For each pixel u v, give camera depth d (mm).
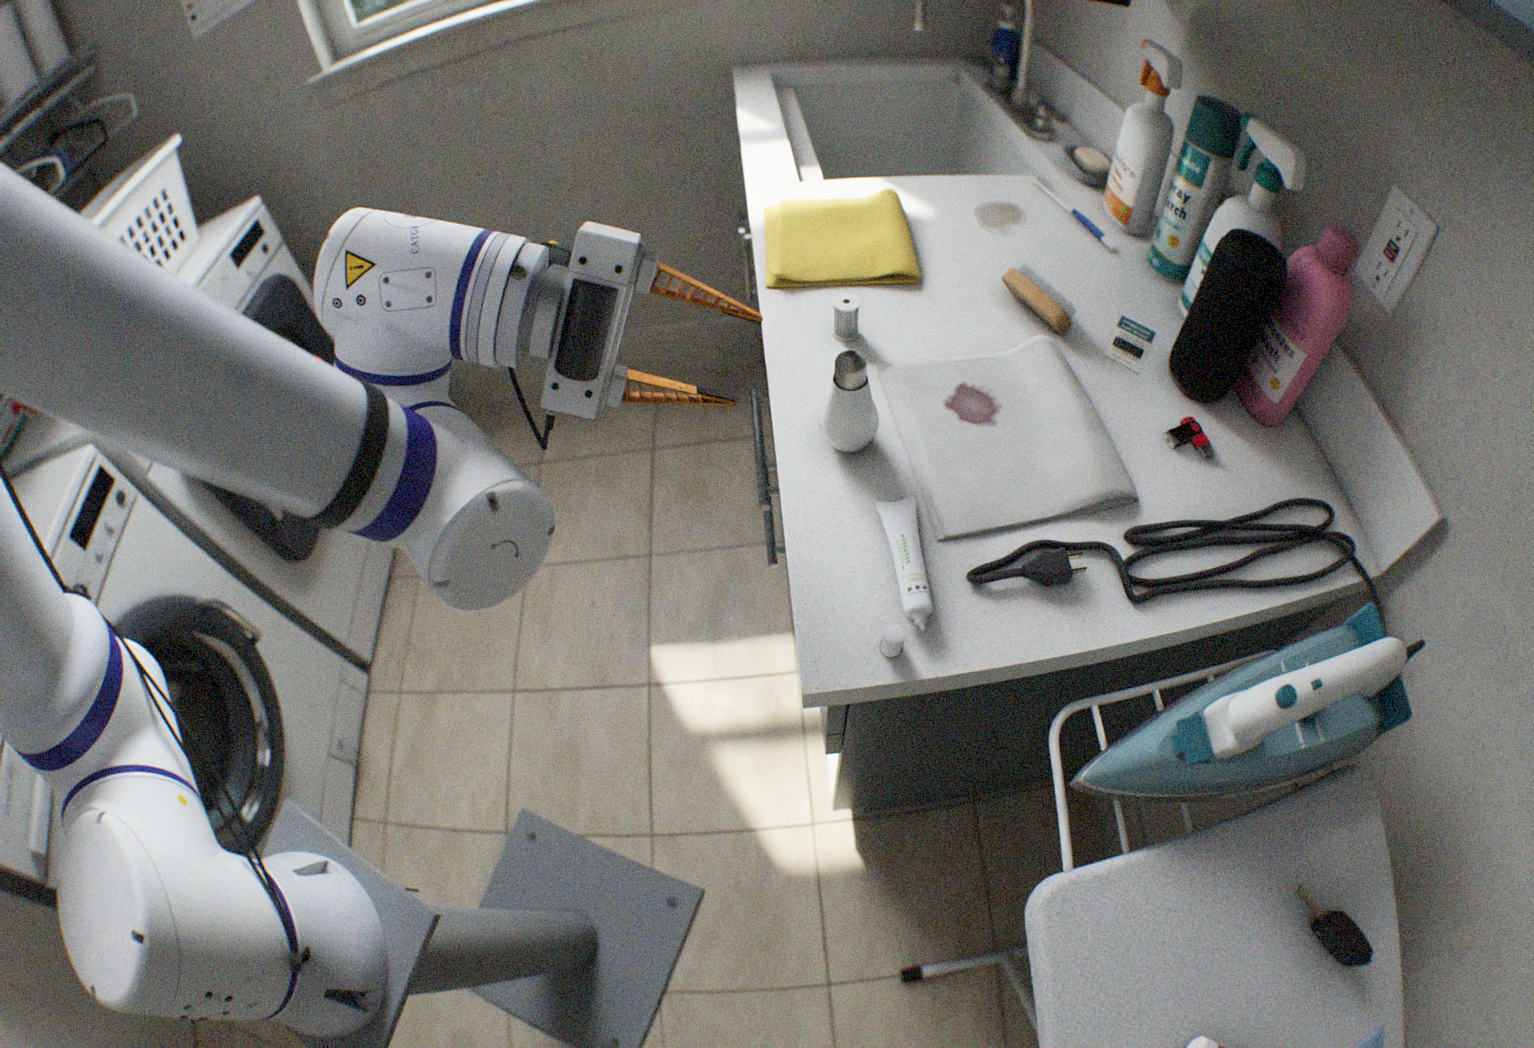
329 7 935
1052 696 591
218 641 877
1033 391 582
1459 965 217
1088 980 318
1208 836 360
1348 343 473
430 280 385
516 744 1329
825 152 1303
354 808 1235
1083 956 329
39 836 364
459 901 1120
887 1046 923
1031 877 1086
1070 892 357
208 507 923
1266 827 351
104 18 606
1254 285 441
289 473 268
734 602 1497
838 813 1208
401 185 1303
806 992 1003
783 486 552
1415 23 234
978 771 925
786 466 564
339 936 397
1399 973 236
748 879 1144
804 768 1268
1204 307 504
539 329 428
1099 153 820
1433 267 329
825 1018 969
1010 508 517
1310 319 440
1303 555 464
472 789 1269
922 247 737
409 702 1393
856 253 711
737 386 1885
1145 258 713
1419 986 260
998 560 489
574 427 1847
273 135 1089
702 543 1593
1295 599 442
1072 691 588
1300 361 471
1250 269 436
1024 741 770
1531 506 247
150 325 179
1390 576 438
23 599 221
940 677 450
